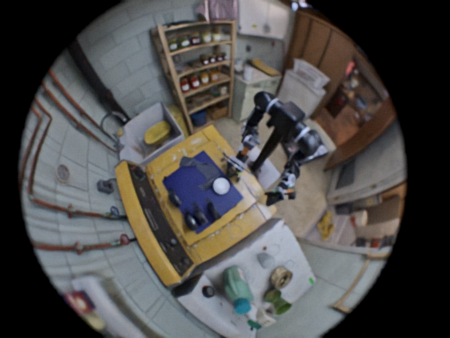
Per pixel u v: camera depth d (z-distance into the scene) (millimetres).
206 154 690
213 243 557
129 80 785
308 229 1282
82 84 372
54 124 153
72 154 304
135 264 398
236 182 634
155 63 796
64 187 213
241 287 315
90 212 300
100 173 517
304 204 1406
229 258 526
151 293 326
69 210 189
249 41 917
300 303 320
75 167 313
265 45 1018
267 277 465
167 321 220
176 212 603
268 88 1346
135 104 1083
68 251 111
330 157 1595
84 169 381
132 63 640
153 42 555
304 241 1036
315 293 307
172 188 639
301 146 430
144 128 1139
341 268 296
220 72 1280
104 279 183
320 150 1503
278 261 491
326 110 2017
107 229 378
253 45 998
